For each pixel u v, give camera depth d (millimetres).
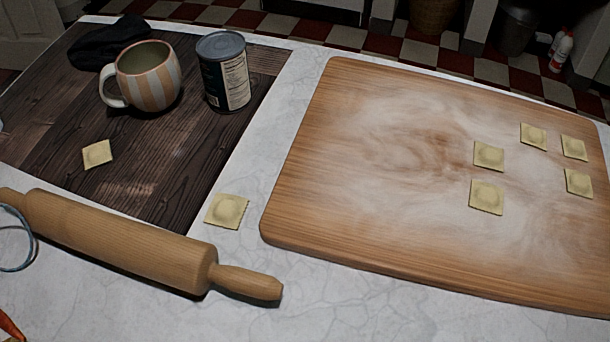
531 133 513
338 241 430
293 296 413
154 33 709
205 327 391
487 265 409
